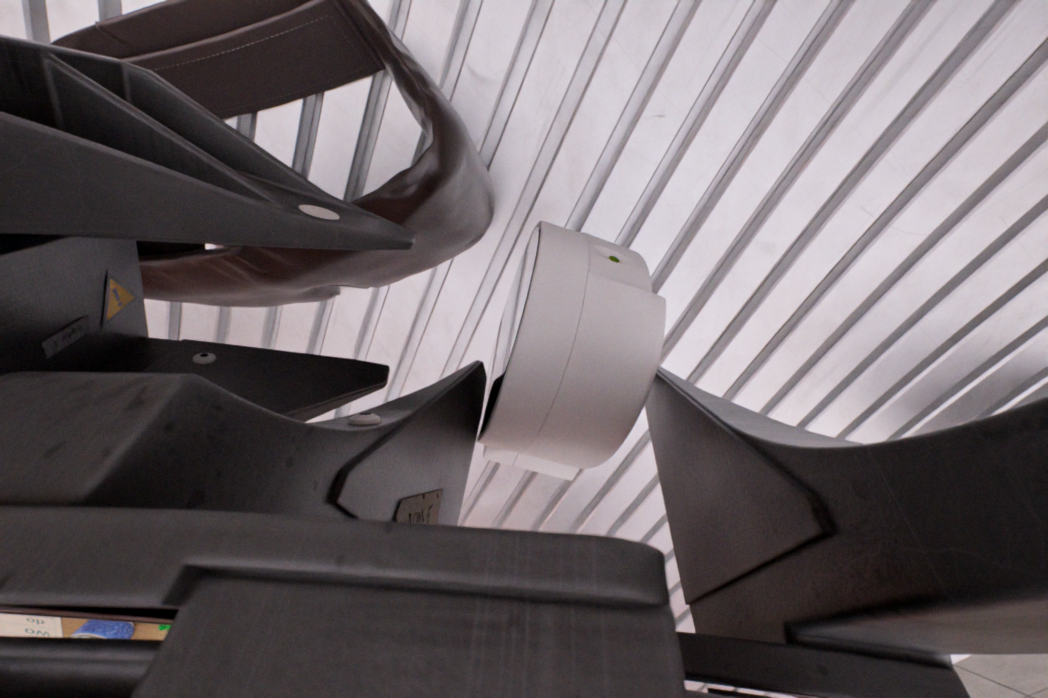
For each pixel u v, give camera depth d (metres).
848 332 0.281
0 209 0.061
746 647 0.060
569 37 0.212
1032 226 0.246
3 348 0.092
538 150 0.237
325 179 0.250
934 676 0.057
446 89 0.236
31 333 0.098
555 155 0.239
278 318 0.309
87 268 0.109
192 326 0.302
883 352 0.288
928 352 0.284
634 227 0.263
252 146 0.113
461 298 0.282
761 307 0.275
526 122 0.231
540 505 0.370
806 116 0.224
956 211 0.251
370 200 0.162
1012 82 0.222
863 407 0.307
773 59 0.213
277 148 0.243
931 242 0.256
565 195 0.248
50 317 0.101
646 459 0.340
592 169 0.241
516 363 0.111
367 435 0.067
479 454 0.346
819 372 0.295
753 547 0.067
